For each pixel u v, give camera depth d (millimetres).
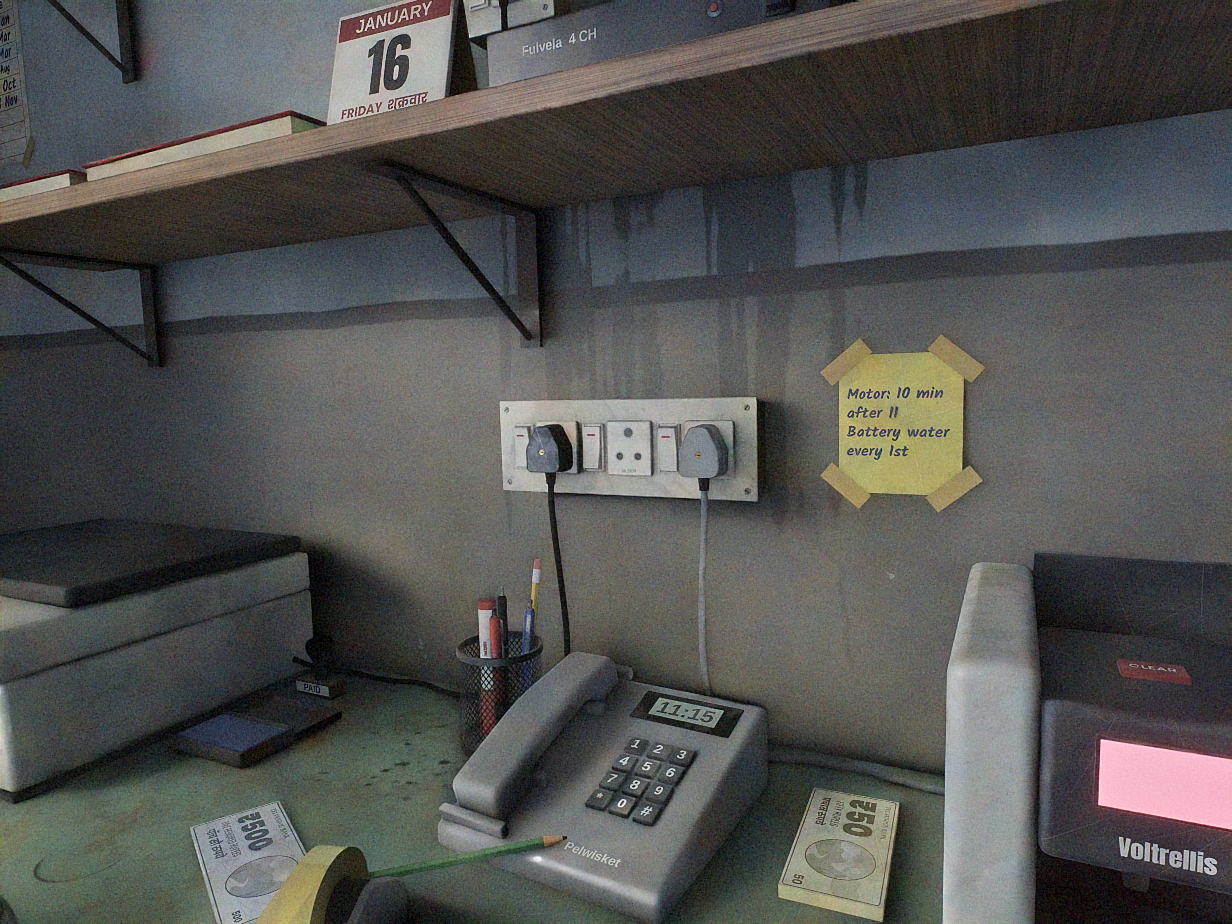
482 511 890
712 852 563
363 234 926
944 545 672
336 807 653
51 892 551
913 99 509
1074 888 483
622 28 509
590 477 772
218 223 826
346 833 614
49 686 693
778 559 740
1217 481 582
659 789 578
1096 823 375
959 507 664
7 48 1201
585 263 799
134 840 613
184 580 820
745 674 767
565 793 596
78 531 1008
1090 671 415
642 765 605
